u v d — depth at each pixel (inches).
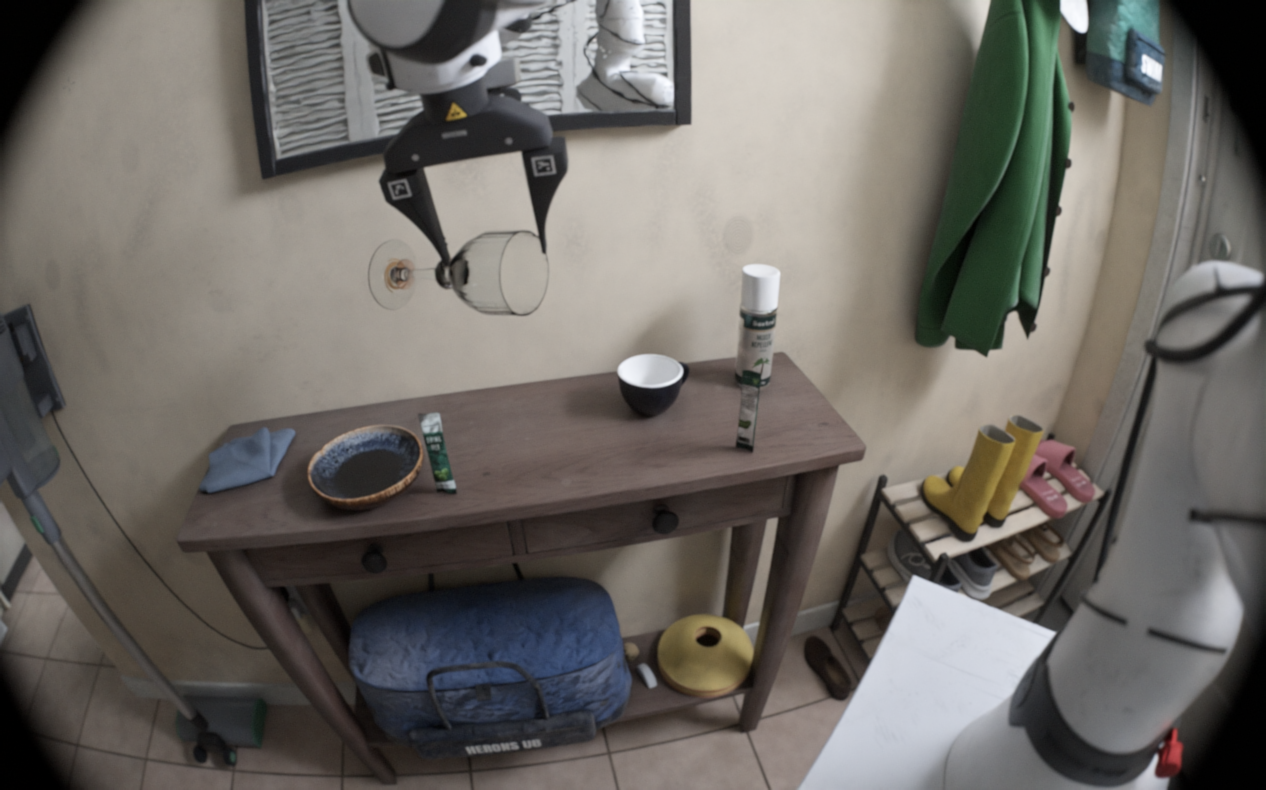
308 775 41.47
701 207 32.18
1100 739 8.58
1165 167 30.21
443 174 28.32
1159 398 8.77
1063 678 9.98
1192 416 7.13
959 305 33.06
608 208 31.19
